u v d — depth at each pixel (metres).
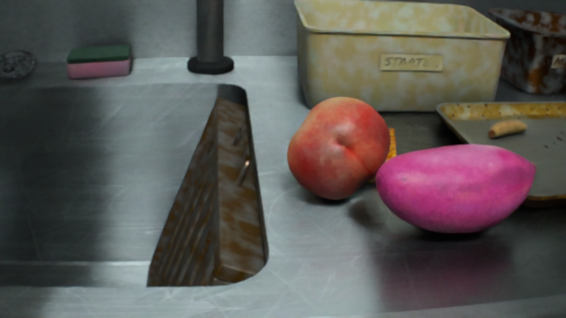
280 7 0.994
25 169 0.919
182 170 0.948
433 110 0.804
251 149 0.746
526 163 0.532
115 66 0.908
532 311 0.427
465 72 0.782
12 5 0.940
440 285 0.472
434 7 0.922
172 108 0.908
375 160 0.556
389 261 0.502
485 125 0.766
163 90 0.896
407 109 0.801
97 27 0.974
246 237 0.561
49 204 0.946
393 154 0.651
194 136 0.928
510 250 0.517
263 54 1.024
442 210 0.497
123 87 0.887
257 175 0.644
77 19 0.964
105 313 0.430
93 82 0.892
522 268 0.492
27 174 0.922
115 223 0.971
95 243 0.981
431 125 0.770
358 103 0.566
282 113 0.792
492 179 0.502
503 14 0.971
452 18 0.931
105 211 0.961
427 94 0.793
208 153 0.799
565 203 0.579
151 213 0.970
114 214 0.964
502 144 0.713
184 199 0.850
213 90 0.904
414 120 0.784
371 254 0.511
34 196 0.938
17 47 0.970
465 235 0.539
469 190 0.496
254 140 0.714
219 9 0.907
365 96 0.789
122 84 0.886
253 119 0.772
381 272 0.488
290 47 1.024
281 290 0.464
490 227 0.551
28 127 0.893
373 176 0.574
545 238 0.534
